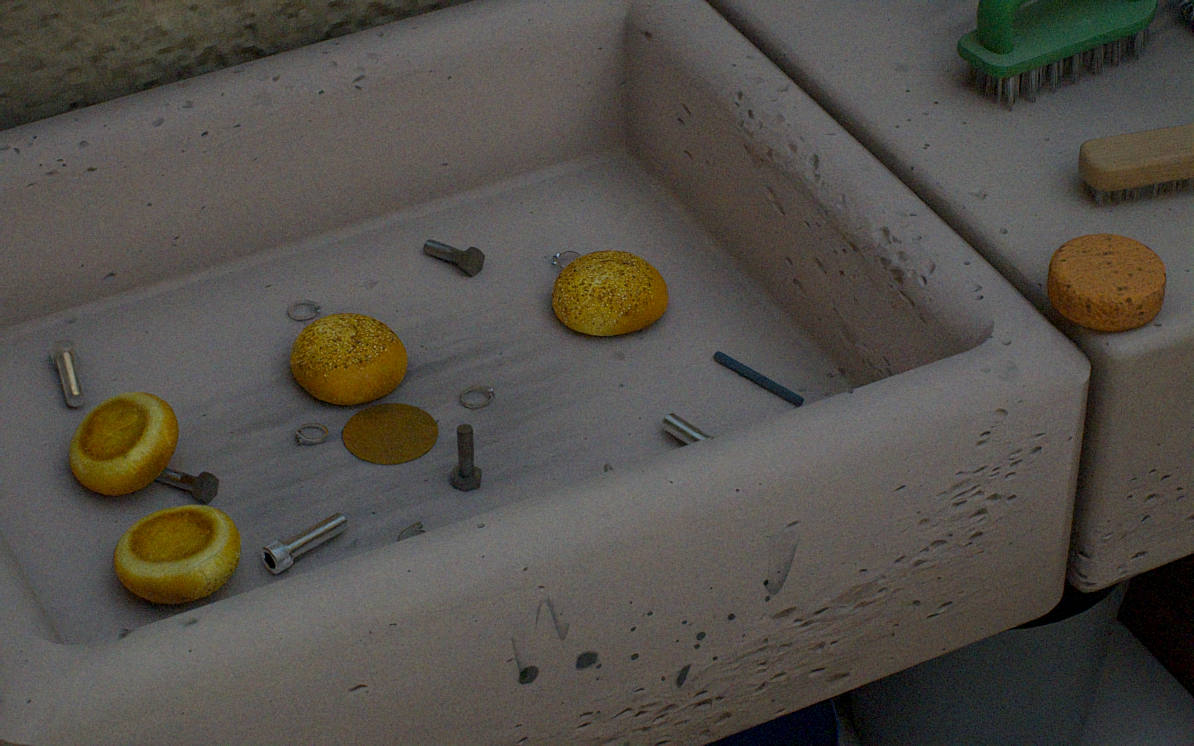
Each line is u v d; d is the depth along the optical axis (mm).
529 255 2065
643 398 1941
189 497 1866
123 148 1966
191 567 1757
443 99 2063
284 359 1976
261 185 2031
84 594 1795
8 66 1957
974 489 1771
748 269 2038
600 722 1731
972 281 1819
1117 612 2215
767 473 1692
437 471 1885
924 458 1734
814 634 1776
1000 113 1965
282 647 1587
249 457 1897
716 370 1963
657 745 1766
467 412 1931
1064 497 1817
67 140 1955
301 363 1934
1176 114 1965
